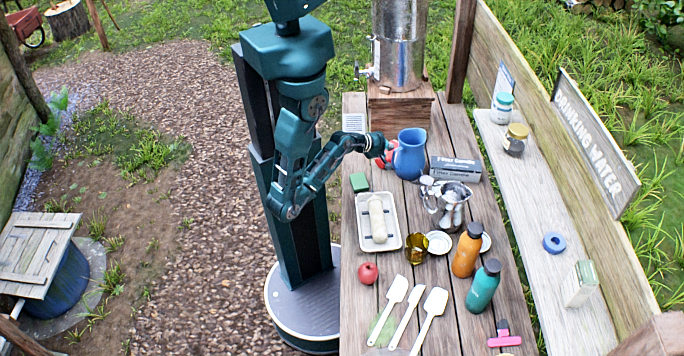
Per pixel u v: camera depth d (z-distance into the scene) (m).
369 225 1.446
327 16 4.523
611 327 0.704
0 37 2.724
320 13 4.739
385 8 1.380
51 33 5.247
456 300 1.222
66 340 1.910
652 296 0.606
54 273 1.846
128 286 2.178
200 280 2.211
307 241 1.724
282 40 0.943
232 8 5.040
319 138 1.397
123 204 2.644
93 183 2.807
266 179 1.378
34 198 2.714
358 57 3.904
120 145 3.111
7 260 1.878
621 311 0.680
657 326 0.494
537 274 0.812
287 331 1.735
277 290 1.883
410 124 1.686
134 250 2.363
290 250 1.697
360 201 1.525
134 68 4.058
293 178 1.166
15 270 1.832
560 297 0.767
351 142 1.265
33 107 3.260
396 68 1.535
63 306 2.004
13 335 1.480
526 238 0.880
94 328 1.975
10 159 2.694
